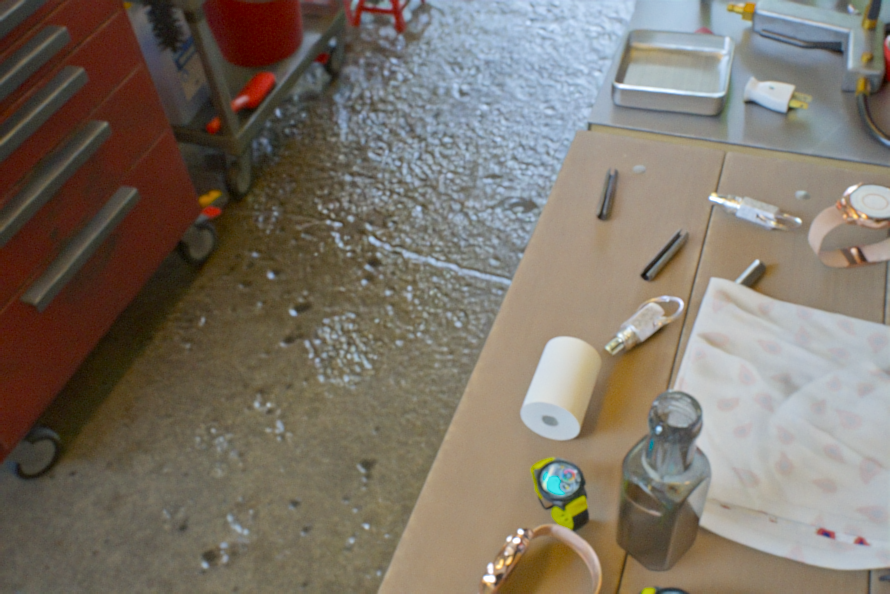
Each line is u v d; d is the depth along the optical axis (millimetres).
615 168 789
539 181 2139
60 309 1580
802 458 571
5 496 1654
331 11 2469
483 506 572
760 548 534
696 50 928
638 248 719
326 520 1565
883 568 522
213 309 1939
